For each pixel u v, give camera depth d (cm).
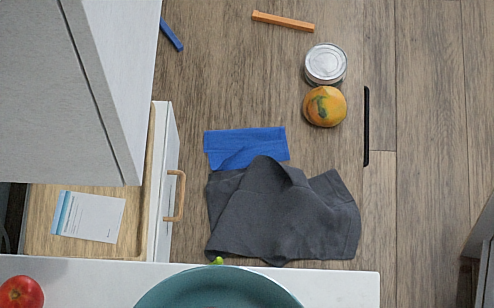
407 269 258.6
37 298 123.9
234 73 181.3
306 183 168.2
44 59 86.3
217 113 178.1
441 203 265.9
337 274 129.1
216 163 173.9
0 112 96.6
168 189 161.2
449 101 278.4
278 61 182.1
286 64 181.8
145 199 150.3
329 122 173.6
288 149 174.2
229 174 172.7
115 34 92.8
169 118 159.0
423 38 286.9
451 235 262.1
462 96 278.9
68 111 95.7
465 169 269.7
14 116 97.3
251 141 175.3
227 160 172.5
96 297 128.7
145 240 147.8
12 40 83.5
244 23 185.6
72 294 128.9
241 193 169.0
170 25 185.9
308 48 183.0
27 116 97.2
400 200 266.6
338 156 174.0
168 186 161.1
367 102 187.1
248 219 167.9
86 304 128.3
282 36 184.2
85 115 96.3
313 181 170.7
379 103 278.6
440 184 268.1
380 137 274.3
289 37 184.1
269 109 178.1
